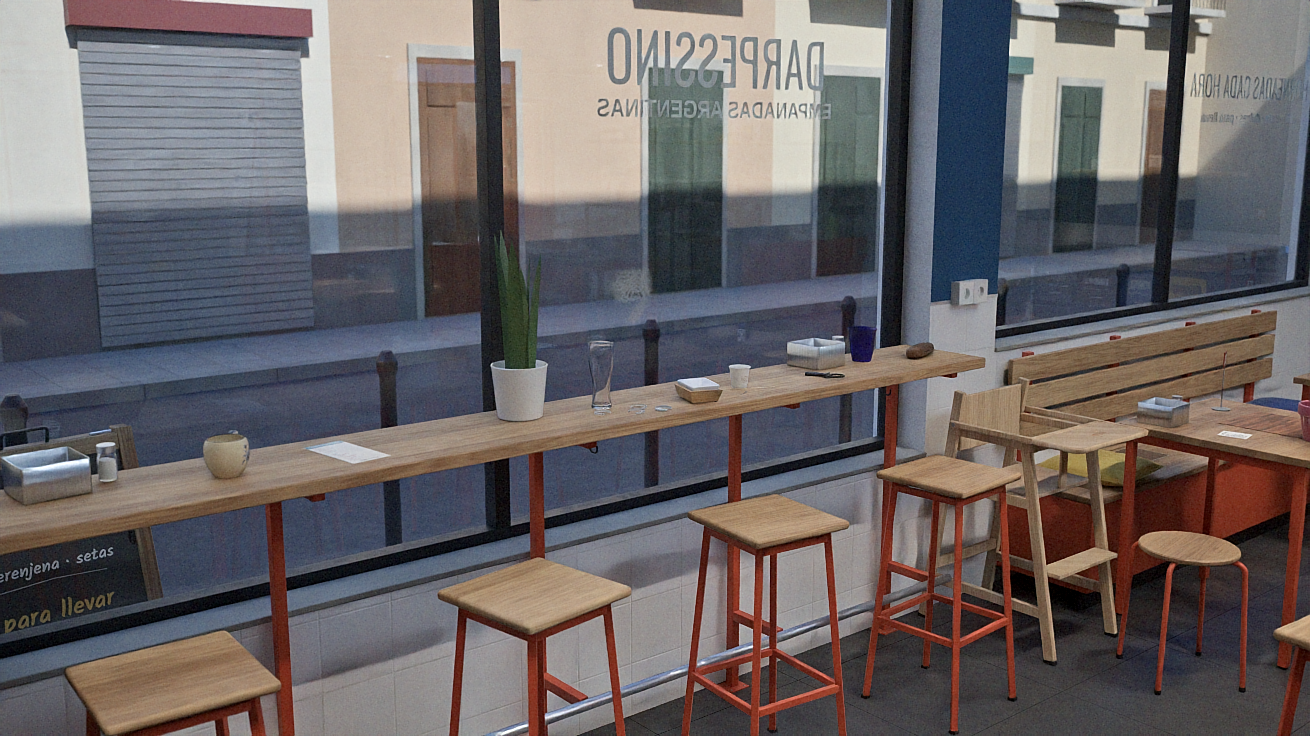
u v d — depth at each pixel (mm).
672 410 3357
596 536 3650
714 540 3977
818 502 4268
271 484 2645
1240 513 5368
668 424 3302
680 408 3381
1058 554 4730
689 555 3916
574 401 3470
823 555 4324
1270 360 6180
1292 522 4102
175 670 2409
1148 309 5725
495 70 3379
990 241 4678
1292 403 5831
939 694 3999
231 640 2553
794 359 3989
